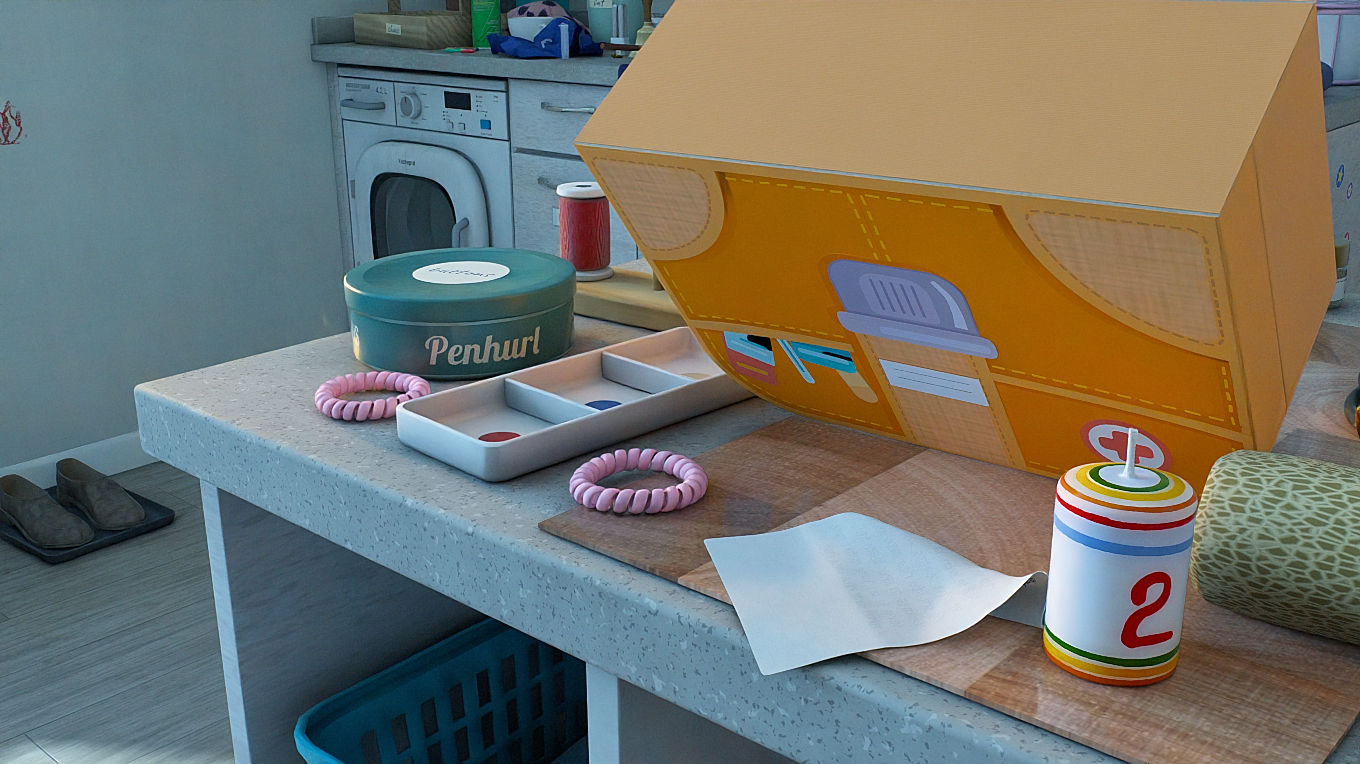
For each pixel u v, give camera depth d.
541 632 0.502
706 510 0.521
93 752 1.964
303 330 3.328
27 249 2.779
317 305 3.344
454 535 0.525
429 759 0.850
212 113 3.028
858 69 0.480
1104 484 0.389
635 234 0.559
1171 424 0.471
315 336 3.358
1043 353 0.476
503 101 2.821
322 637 0.765
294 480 0.598
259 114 3.117
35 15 2.697
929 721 0.387
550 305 0.699
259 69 3.094
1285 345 0.460
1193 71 0.412
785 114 0.481
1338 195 1.969
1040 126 0.425
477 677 0.868
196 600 2.423
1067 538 0.393
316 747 0.702
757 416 0.634
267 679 0.742
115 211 2.904
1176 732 0.372
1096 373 0.469
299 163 3.224
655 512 0.516
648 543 0.492
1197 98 0.405
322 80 3.225
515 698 0.899
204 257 3.085
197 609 2.390
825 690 0.411
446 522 0.527
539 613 0.500
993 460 0.561
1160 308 0.421
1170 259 0.399
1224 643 0.419
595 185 0.824
